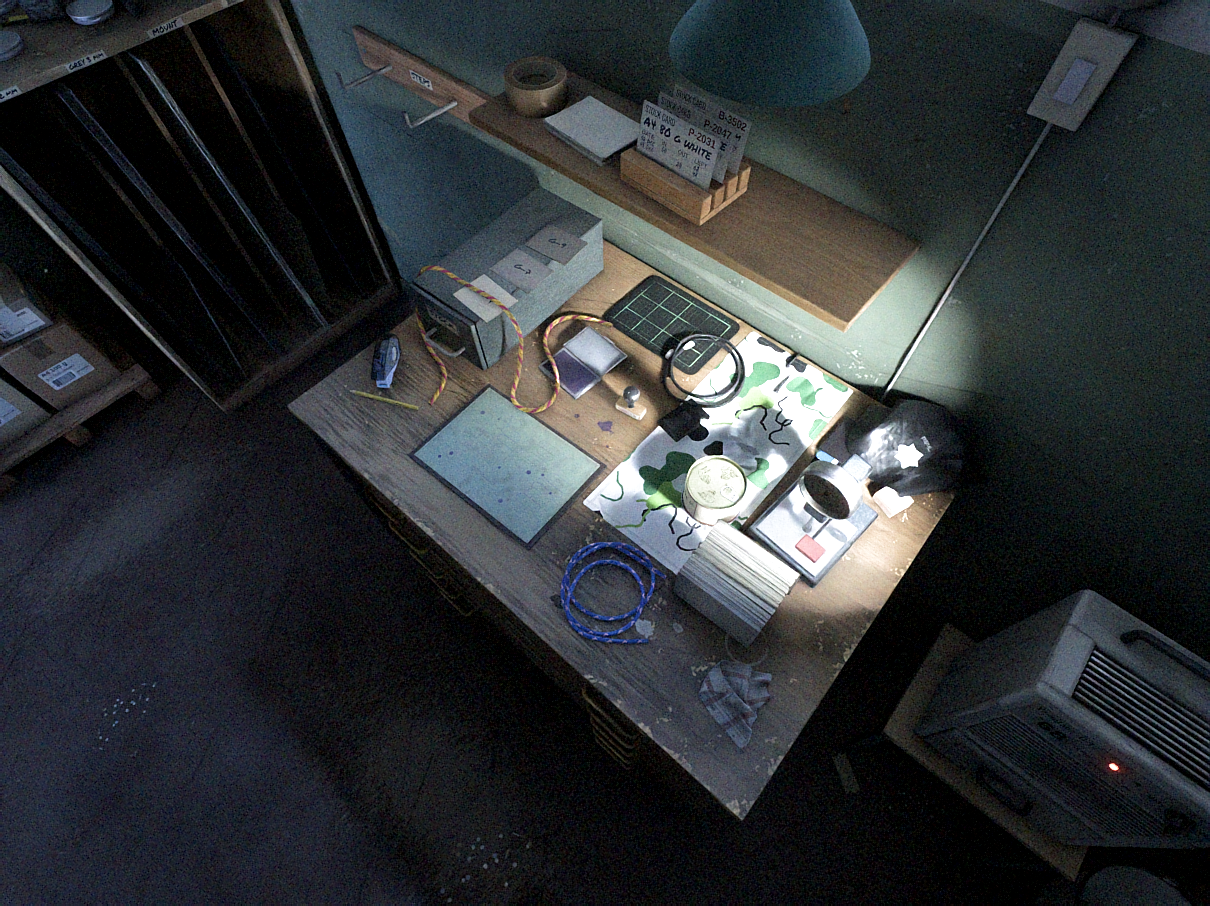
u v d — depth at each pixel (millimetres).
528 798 1657
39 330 2003
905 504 1069
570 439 1162
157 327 2414
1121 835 1122
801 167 1006
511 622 1378
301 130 2096
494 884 1560
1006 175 816
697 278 1351
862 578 1025
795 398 1208
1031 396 1007
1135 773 967
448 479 1113
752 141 1034
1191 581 1039
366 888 1556
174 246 2103
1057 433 1020
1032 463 1093
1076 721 980
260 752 1712
